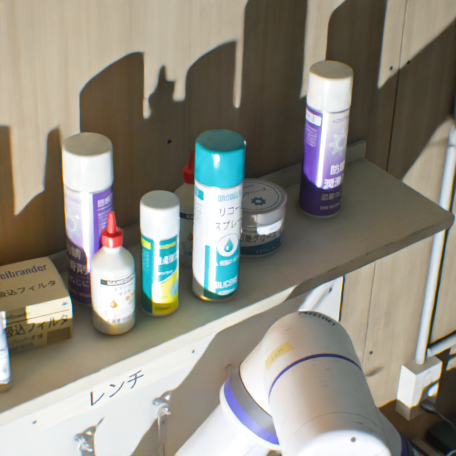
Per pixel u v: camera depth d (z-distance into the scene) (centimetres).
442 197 220.3
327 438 147.6
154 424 199.6
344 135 178.7
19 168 159.2
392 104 201.0
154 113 169.4
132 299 158.4
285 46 179.2
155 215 154.8
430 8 195.6
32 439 183.1
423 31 197.2
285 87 183.3
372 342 230.6
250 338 204.7
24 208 162.9
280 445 155.6
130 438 197.4
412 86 202.1
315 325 164.6
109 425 192.7
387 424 157.5
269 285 170.4
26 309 153.2
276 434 166.7
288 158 191.2
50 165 162.2
